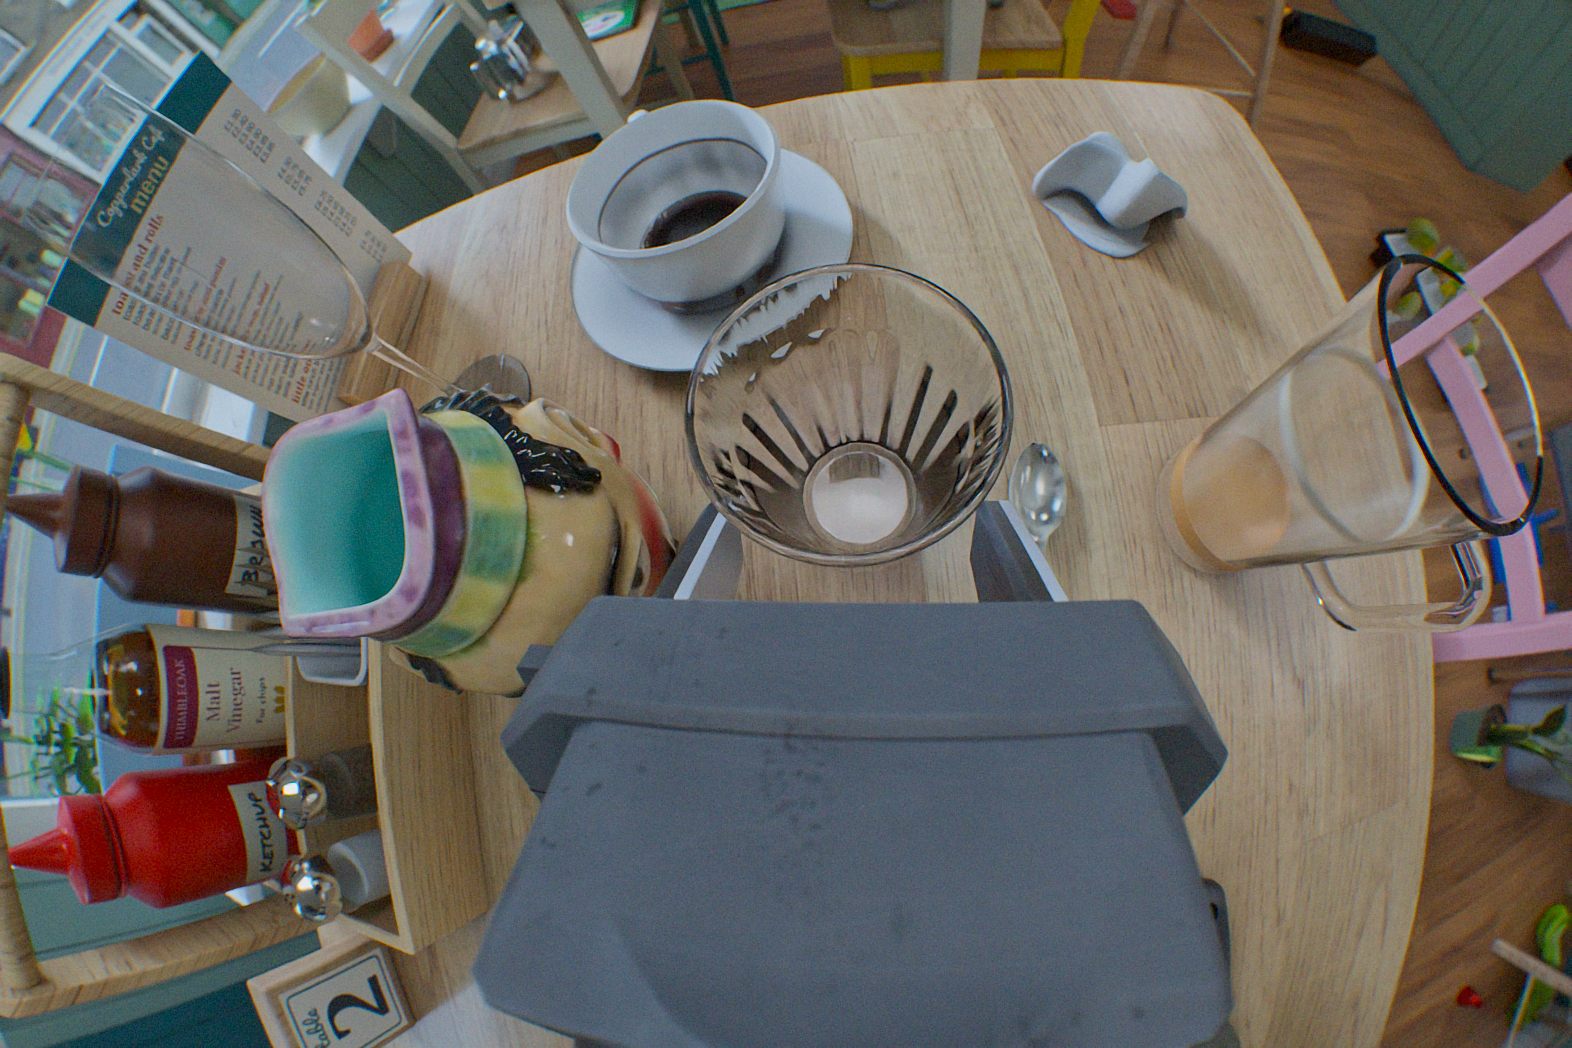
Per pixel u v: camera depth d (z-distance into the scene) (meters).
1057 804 0.052
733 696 0.069
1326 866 0.145
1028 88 0.257
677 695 0.070
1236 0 1.030
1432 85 0.680
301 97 0.573
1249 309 0.206
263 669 0.204
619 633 0.082
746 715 0.067
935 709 0.064
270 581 0.179
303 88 0.563
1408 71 0.757
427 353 0.306
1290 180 0.894
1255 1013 0.135
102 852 0.097
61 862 0.080
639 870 0.051
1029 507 0.212
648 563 0.160
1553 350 0.556
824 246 0.240
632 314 0.256
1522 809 0.422
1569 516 0.348
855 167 0.267
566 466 0.139
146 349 0.150
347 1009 0.182
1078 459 0.214
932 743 0.062
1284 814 0.159
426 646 0.122
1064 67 0.651
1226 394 0.202
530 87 0.778
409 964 0.229
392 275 0.289
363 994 0.198
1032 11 0.623
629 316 0.256
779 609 0.083
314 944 0.582
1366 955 0.121
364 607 0.105
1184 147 0.229
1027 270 0.235
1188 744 0.059
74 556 0.118
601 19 0.811
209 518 0.182
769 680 0.071
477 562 0.117
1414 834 0.130
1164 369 0.212
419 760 0.210
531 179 0.322
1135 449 0.209
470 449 0.121
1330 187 0.861
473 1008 0.216
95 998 0.055
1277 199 0.210
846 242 0.236
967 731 0.062
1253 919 0.151
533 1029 0.207
